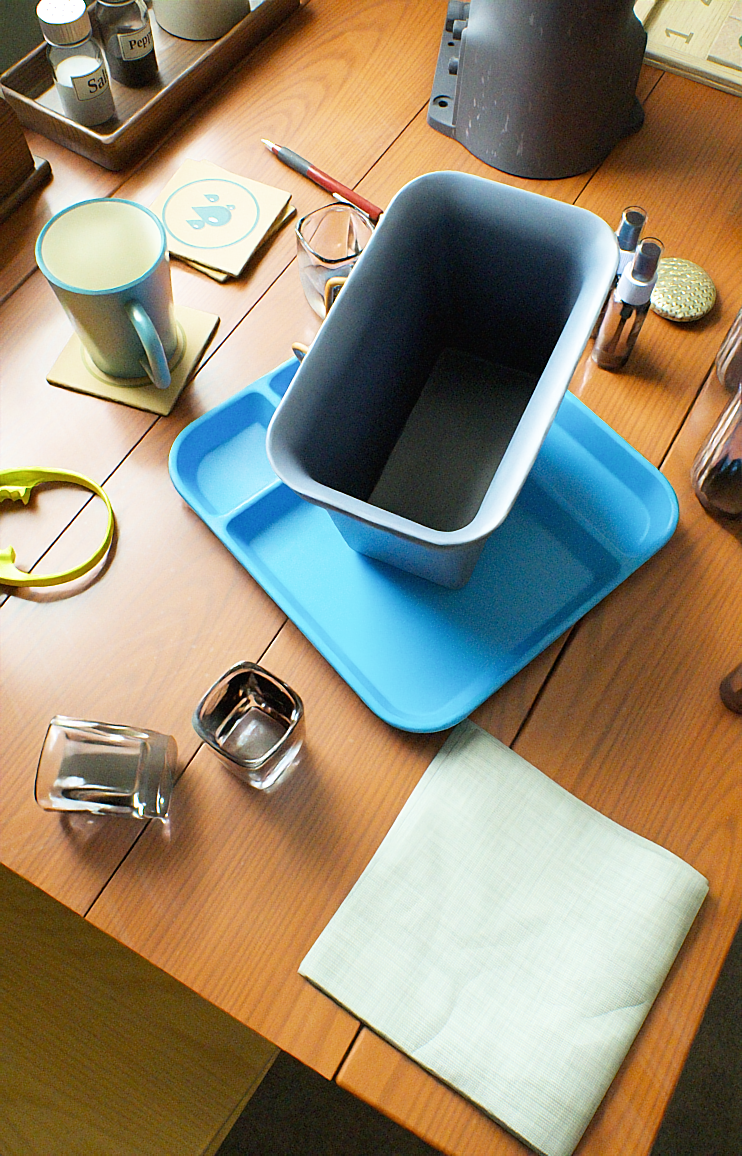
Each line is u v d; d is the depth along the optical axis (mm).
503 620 582
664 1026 491
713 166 771
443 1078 471
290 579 587
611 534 612
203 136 758
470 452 609
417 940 498
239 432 632
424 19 835
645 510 621
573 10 642
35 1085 726
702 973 503
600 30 660
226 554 596
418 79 800
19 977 758
